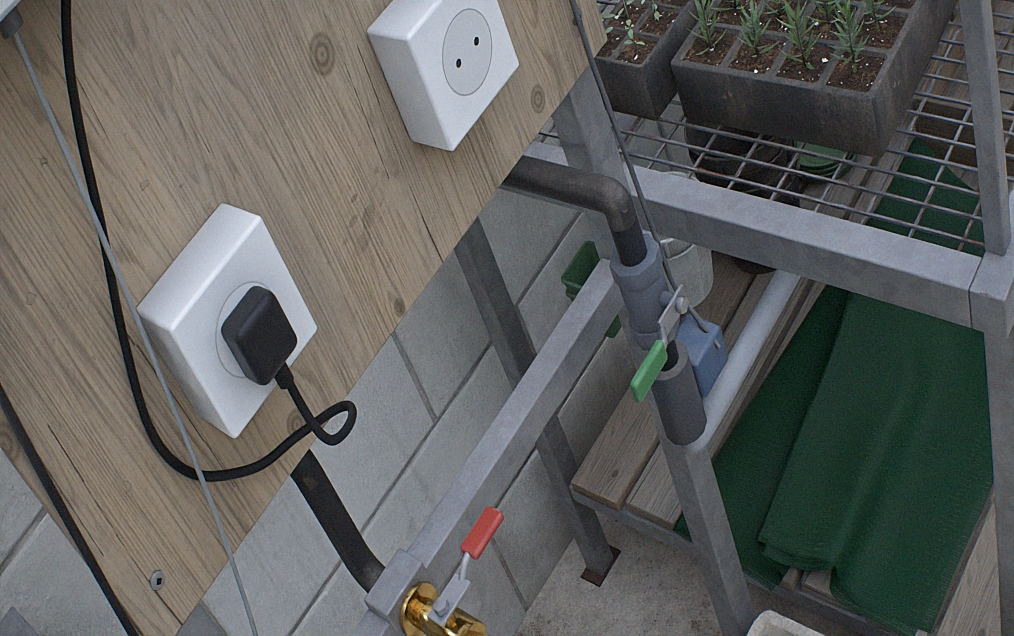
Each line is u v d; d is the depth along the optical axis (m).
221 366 0.724
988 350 1.046
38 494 0.689
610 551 1.961
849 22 1.087
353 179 0.837
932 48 1.168
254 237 0.726
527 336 1.848
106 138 0.683
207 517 0.791
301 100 0.789
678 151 2.060
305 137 0.798
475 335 1.749
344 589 1.640
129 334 0.720
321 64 0.796
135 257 0.714
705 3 1.293
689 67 1.204
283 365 0.736
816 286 1.860
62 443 0.696
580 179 0.986
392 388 1.641
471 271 1.605
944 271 0.997
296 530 1.553
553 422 1.779
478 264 1.593
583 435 1.999
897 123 1.125
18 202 0.647
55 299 0.676
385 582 0.991
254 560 1.507
